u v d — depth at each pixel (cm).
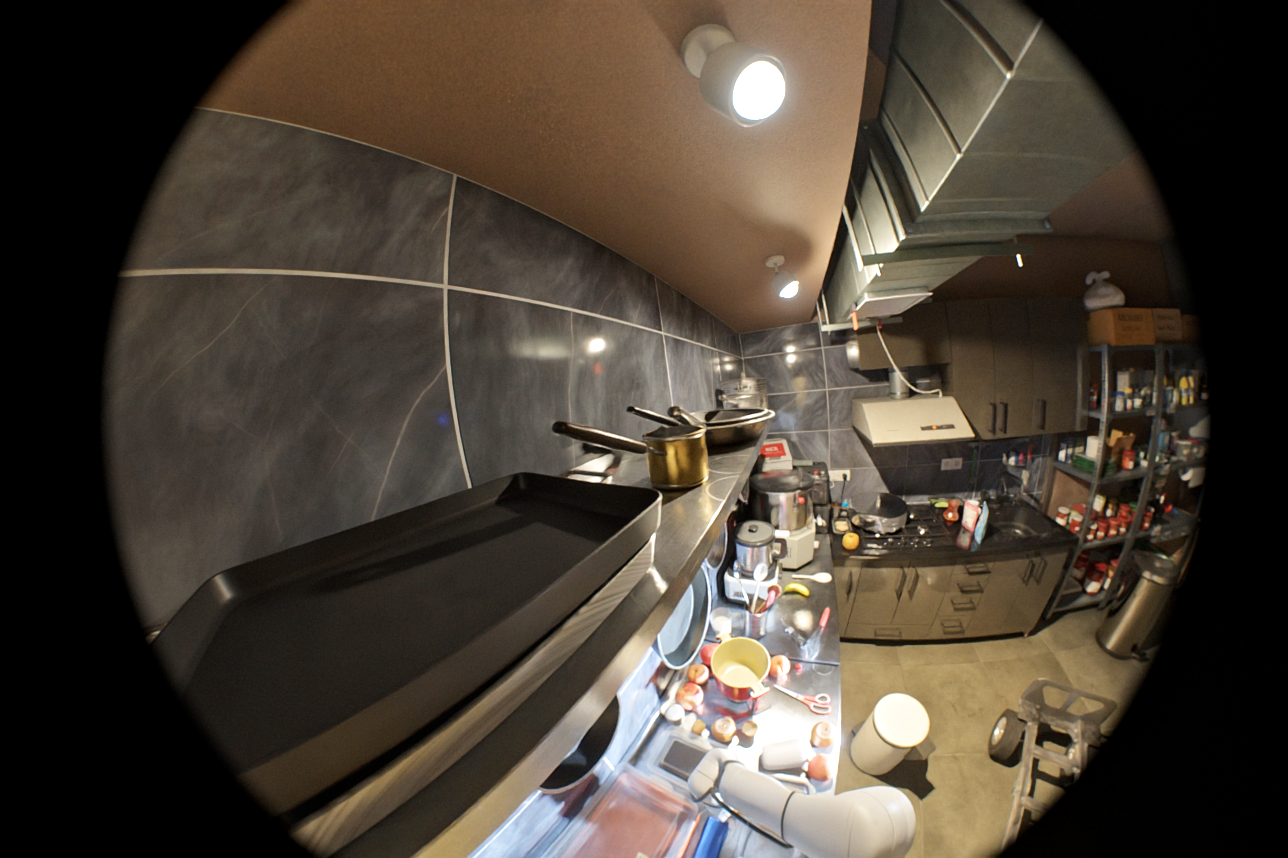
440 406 25.5
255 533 7.4
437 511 21.8
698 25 10.2
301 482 11.9
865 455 155.4
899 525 114.4
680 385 85.6
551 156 26.3
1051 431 60.9
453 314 26.7
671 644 52.3
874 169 30.7
